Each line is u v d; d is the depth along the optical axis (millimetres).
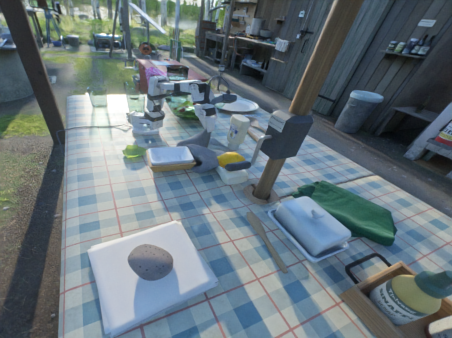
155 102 764
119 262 400
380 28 2628
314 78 399
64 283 376
